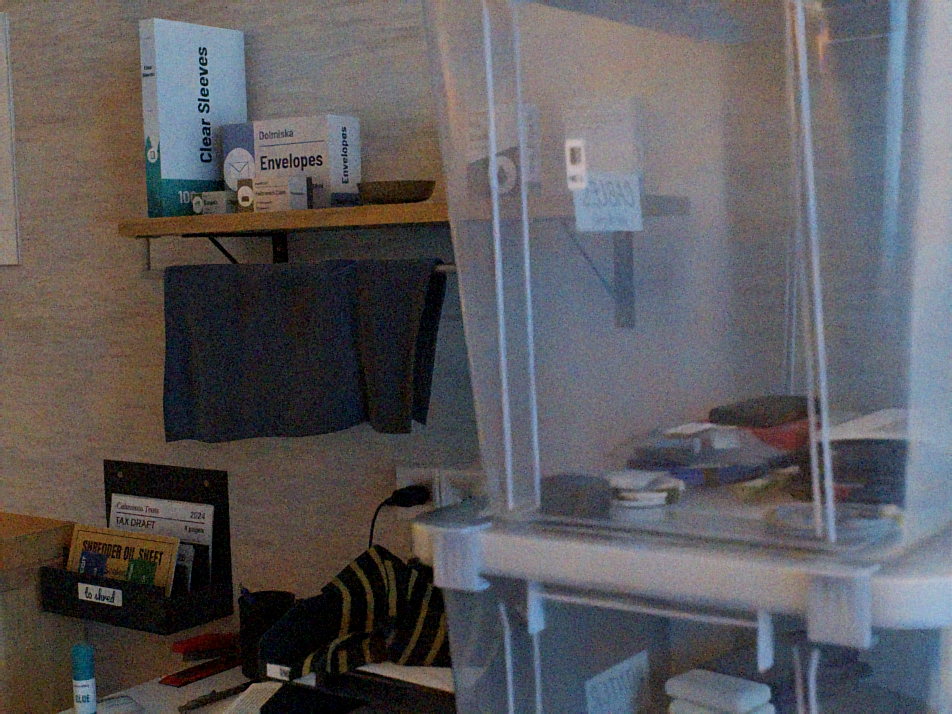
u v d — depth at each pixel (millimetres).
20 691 1964
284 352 1539
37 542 1987
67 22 2000
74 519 2082
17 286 2117
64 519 2096
